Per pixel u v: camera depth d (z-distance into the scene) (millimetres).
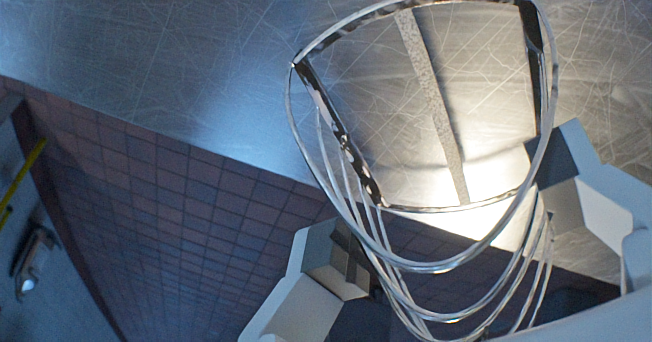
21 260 1703
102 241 2519
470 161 182
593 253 228
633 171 166
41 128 1644
